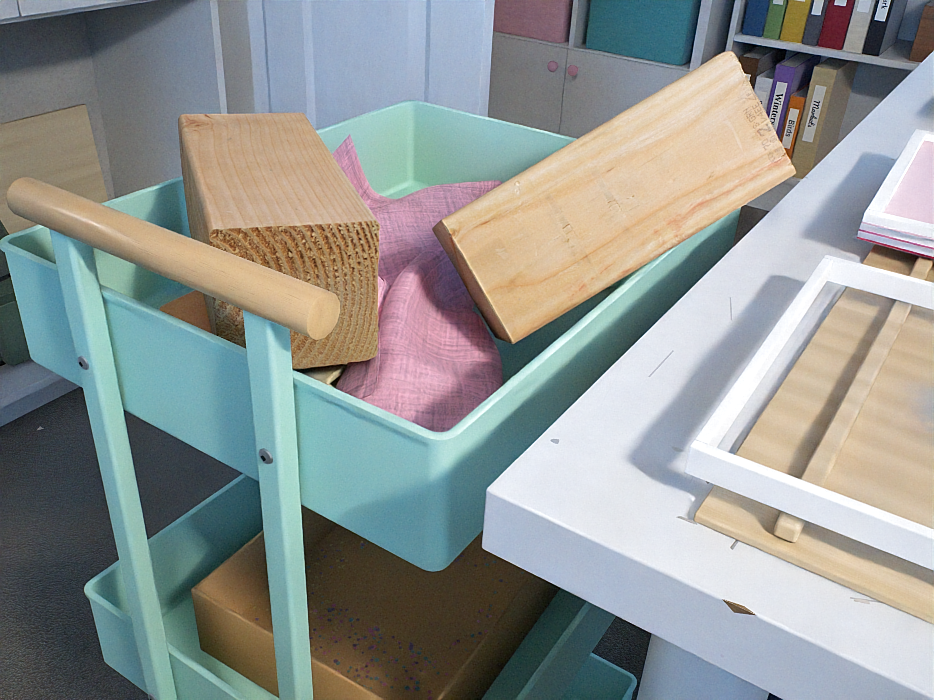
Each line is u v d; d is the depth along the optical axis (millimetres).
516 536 325
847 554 298
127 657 685
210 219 451
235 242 448
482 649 666
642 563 296
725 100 536
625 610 310
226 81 1920
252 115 617
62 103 1902
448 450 390
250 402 450
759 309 456
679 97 533
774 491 300
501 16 2949
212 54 1715
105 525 1429
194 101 1799
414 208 751
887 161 675
